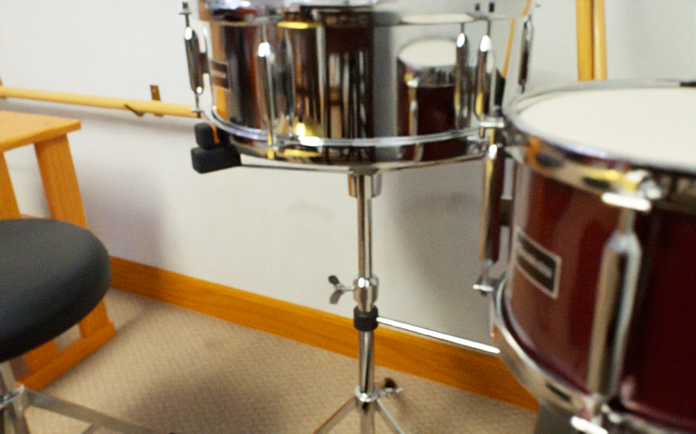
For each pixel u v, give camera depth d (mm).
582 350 320
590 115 375
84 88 1214
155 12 1056
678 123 347
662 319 282
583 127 347
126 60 1131
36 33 1218
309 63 456
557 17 760
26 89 1219
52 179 1015
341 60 450
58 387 1065
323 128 474
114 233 1348
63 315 583
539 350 352
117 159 1249
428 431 949
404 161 475
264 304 1189
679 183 248
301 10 432
